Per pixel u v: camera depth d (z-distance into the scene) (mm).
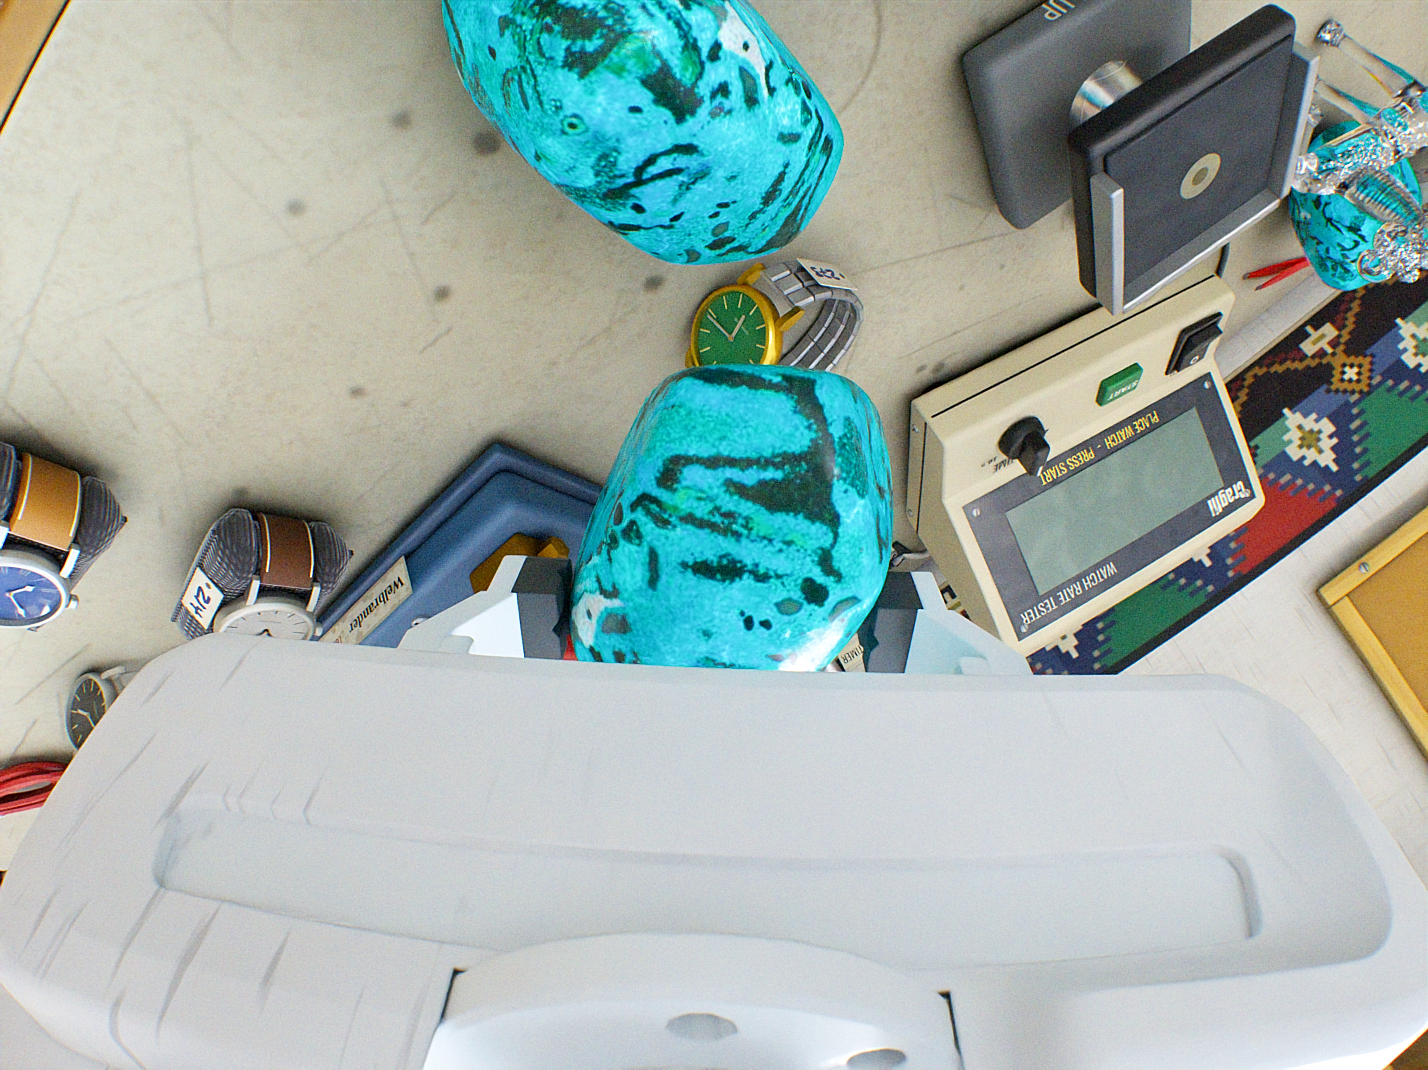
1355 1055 54
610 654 151
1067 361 355
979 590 401
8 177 134
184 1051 63
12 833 368
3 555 176
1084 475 393
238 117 153
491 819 93
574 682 117
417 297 219
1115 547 396
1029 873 88
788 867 90
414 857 90
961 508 394
